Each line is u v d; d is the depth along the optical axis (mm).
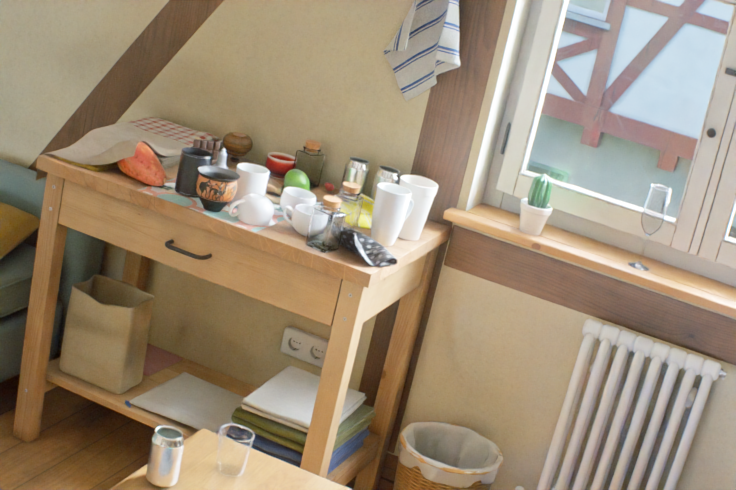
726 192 3238
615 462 3402
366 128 3490
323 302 3038
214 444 2795
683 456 3192
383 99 3454
